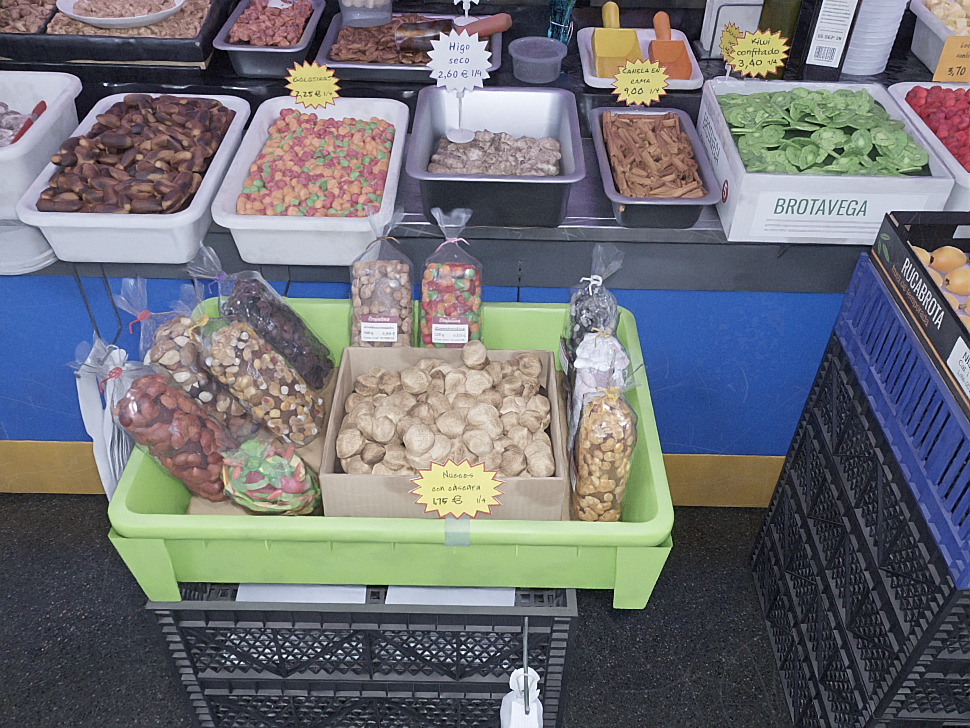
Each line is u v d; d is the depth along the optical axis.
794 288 1.517
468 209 1.299
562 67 1.600
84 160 1.245
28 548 1.834
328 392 1.174
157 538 0.904
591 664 1.654
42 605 1.731
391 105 1.456
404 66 1.491
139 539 0.908
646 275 1.502
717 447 1.806
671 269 1.493
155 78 1.504
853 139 1.291
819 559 1.451
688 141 1.399
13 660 1.642
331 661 1.083
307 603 1.005
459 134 1.475
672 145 1.380
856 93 1.465
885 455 1.240
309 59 1.606
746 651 1.682
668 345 1.625
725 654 1.676
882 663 1.240
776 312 1.571
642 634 1.705
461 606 1.006
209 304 1.175
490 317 1.187
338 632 1.039
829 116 1.322
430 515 0.939
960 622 1.082
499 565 0.972
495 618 1.017
